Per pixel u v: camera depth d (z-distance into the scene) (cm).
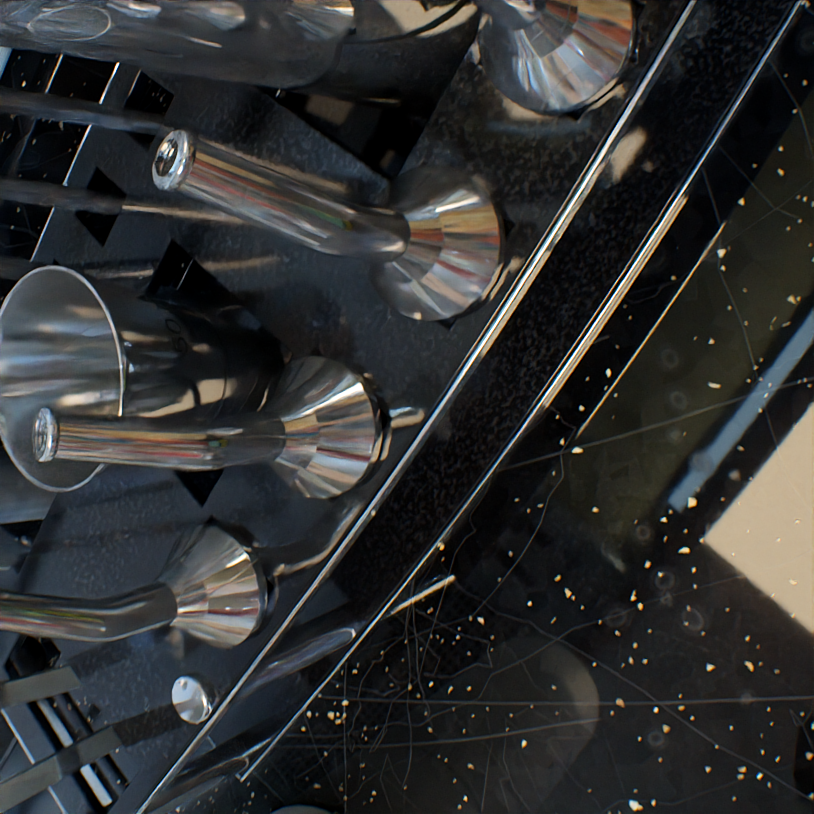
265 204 11.1
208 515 18.1
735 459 16.8
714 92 17.0
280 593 16.7
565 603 19.1
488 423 20.4
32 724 22.3
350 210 12.0
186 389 16.2
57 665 32.1
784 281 16.3
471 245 13.5
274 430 14.4
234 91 18.1
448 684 21.0
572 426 19.3
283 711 24.1
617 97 12.7
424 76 15.8
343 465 15.1
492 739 20.1
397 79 15.5
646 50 12.4
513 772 19.6
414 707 21.7
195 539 17.5
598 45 12.2
